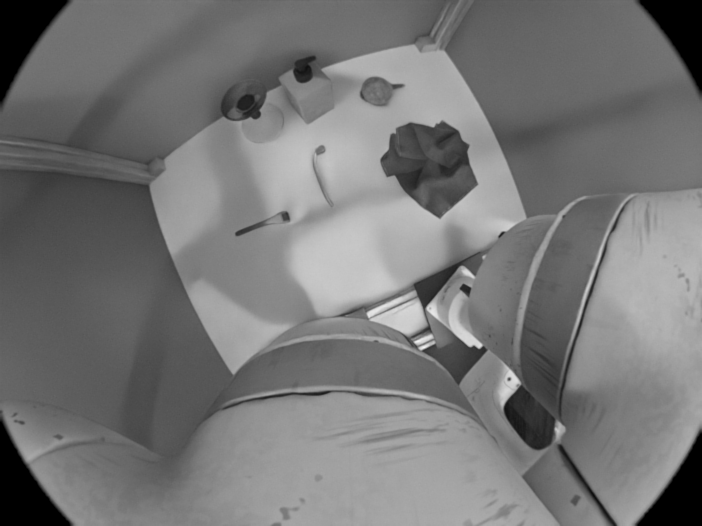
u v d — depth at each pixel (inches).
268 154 20.64
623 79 4.55
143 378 12.28
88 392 6.98
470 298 4.25
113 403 8.53
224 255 21.80
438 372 2.03
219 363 22.40
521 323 2.30
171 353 16.53
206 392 18.28
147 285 16.82
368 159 20.98
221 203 21.11
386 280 22.50
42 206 6.33
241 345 23.09
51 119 4.54
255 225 20.45
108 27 3.27
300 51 15.63
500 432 8.17
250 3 8.26
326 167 20.99
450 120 20.54
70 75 3.61
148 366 13.35
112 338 11.01
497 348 3.22
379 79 17.36
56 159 6.73
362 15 13.07
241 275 22.10
